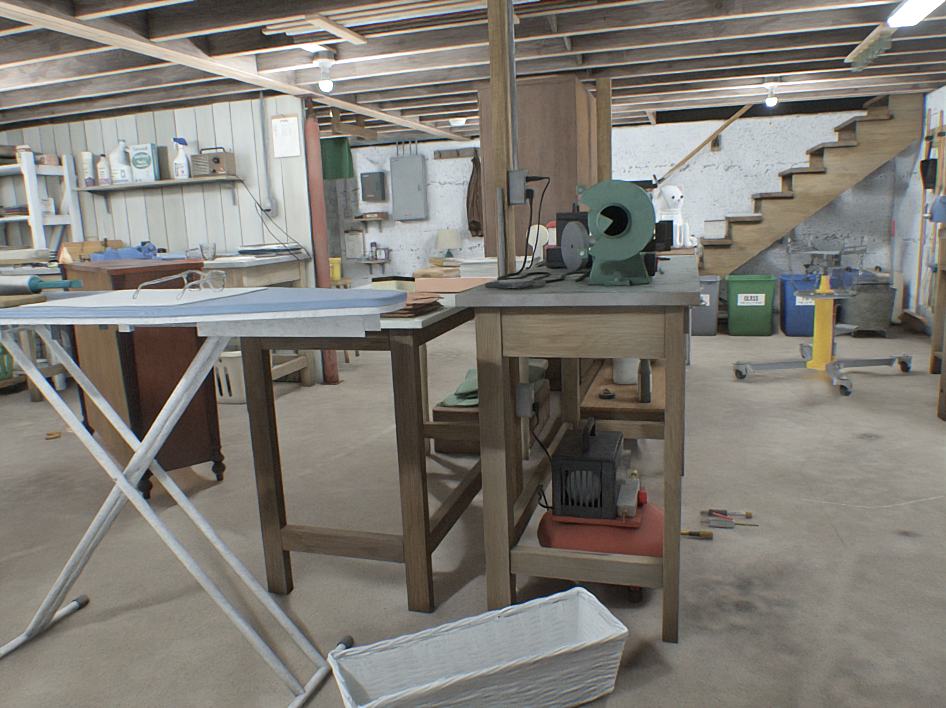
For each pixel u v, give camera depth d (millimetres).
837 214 6595
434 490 2799
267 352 1939
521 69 4157
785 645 1696
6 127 5341
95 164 4975
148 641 1837
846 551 2140
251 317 1326
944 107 5081
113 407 3092
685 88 5029
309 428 3732
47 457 3426
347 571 2175
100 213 5042
